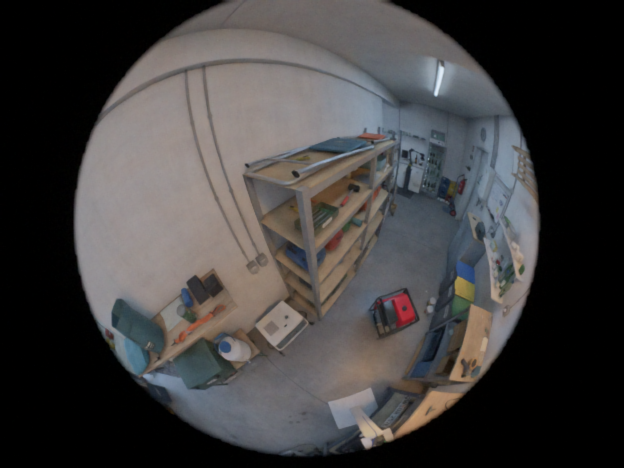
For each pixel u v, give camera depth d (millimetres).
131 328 183
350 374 978
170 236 578
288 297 1790
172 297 627
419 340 1056
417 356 861
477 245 1001
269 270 1324
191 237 688
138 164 325
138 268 416
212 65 351
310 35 453
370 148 985
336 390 836
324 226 865
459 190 2309
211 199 725
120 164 230
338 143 1003
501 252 525
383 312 1196
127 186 304
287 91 773
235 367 820
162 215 515
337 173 674
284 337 1174
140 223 412
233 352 784
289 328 1218
